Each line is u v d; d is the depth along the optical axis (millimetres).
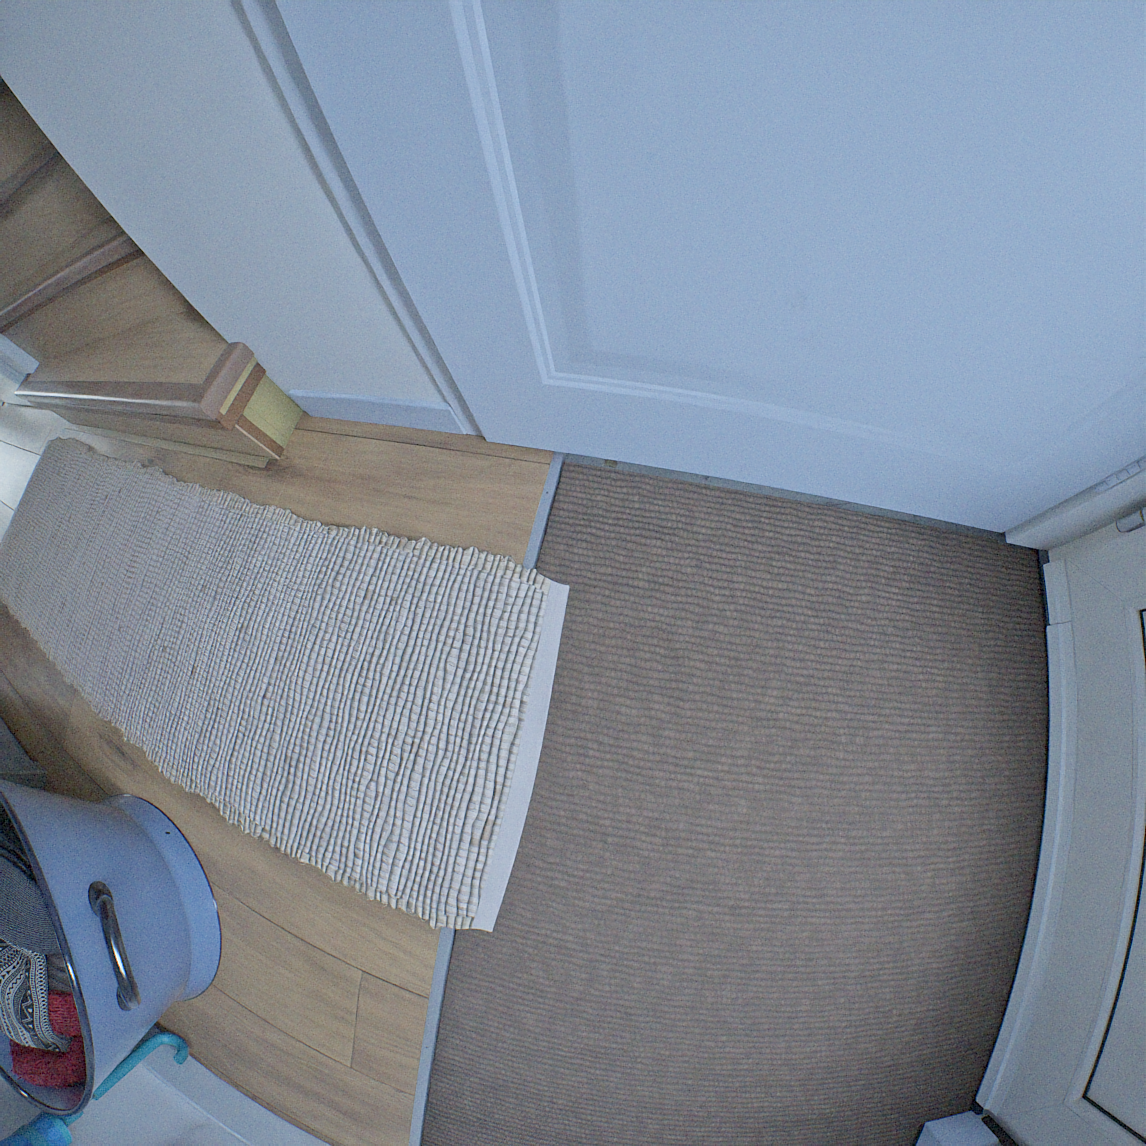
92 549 595
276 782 456
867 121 177
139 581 569
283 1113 230
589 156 238
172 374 511
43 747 430
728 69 171
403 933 394
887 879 412
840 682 519
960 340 298
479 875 425
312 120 219
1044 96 120
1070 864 337
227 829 429
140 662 511
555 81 192
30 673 487
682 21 151
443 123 219
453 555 584
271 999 326
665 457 596
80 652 507
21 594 548
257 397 592
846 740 489
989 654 518
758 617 557
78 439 736
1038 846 399
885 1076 282
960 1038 289
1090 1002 195
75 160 198
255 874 407
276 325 477
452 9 149
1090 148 129
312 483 646
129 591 561
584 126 218
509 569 572
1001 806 431
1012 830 414
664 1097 299
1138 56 73
